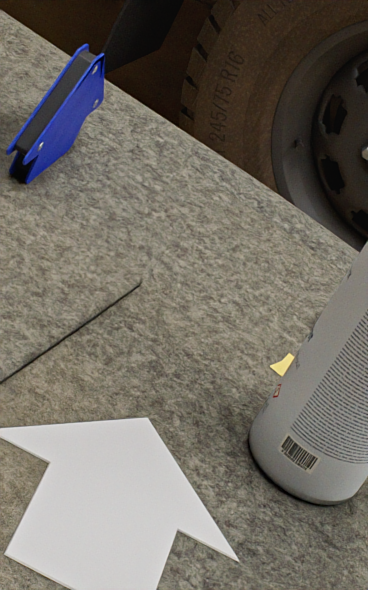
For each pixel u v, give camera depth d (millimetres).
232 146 2310
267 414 769
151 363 804
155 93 2914
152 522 703
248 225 968
